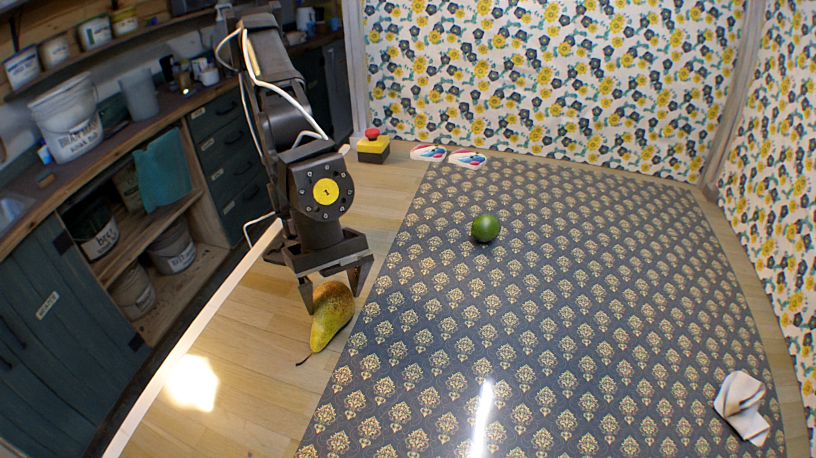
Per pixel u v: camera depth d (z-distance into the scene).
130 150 1.051
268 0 2.382
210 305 0.571
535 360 0.474
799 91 0.396
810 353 0.328
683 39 0.628
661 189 0.813
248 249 1.918
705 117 0.716
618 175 0.869
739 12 0.517
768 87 0.509
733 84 0.622
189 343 0.507
